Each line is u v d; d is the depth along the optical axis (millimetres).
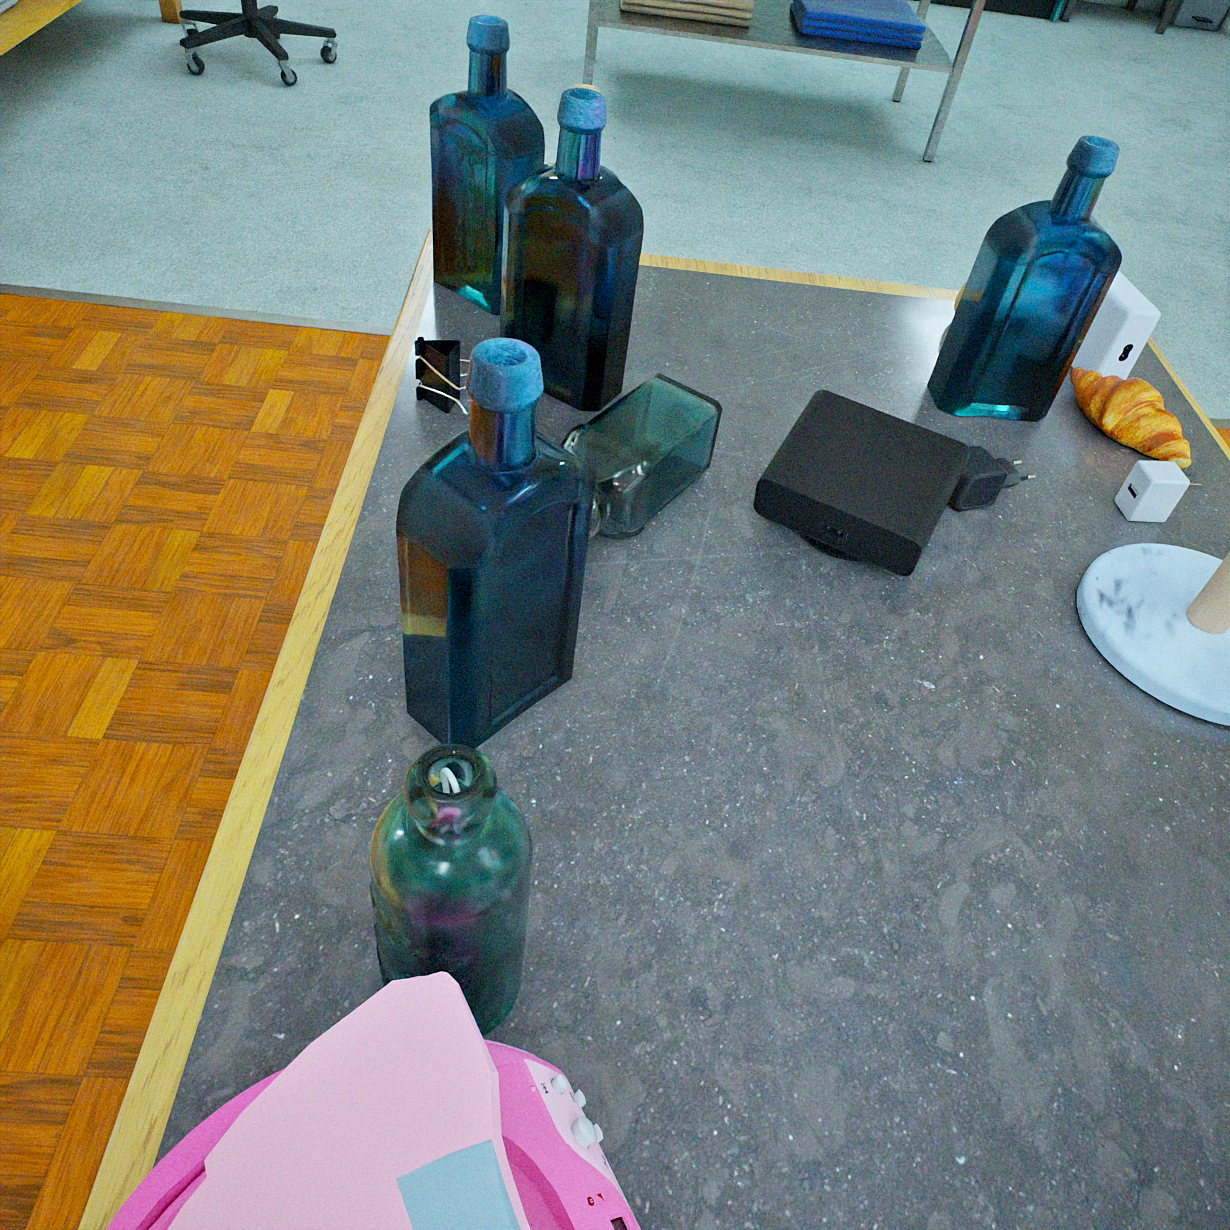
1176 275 3015
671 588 667
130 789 1370
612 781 552
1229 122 4209
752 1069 449
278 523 1782
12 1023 1139
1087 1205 425
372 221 2657
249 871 489
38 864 1278
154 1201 308
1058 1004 489
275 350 2171
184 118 2993
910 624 669
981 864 541
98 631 1560
